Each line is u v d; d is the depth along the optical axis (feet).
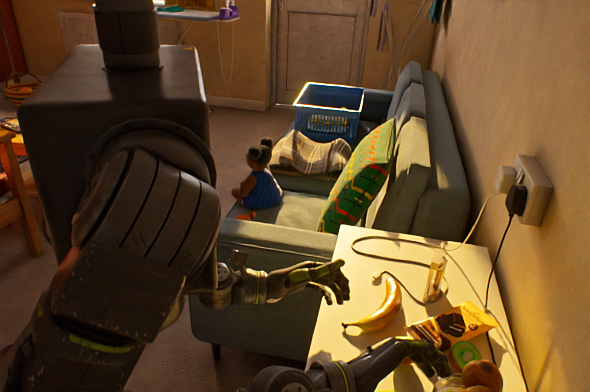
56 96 1.322
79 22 13.394
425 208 4.249
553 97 2.803
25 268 6.743
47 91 1.360
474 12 6.212
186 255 1.121
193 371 5.290
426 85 7.677
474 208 4.490
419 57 12.261
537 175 2.718
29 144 1.289
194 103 1.362
